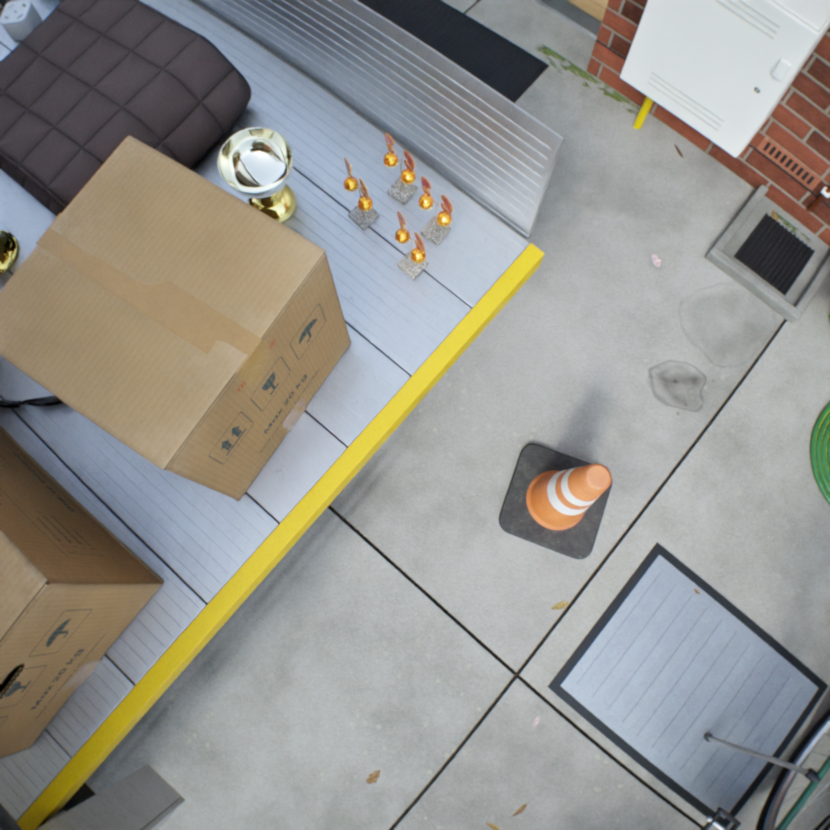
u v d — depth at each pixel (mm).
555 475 1671
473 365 1969
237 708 1739
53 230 772
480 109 924
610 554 1840
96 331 740
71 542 816
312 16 1022
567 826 1656
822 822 1388
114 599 832
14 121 1042
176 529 987
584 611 1792
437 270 1086
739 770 1676
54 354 733
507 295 1076
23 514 767
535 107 2190
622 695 1733
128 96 1044
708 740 1687
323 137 1152
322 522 1858
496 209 1106
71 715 920
